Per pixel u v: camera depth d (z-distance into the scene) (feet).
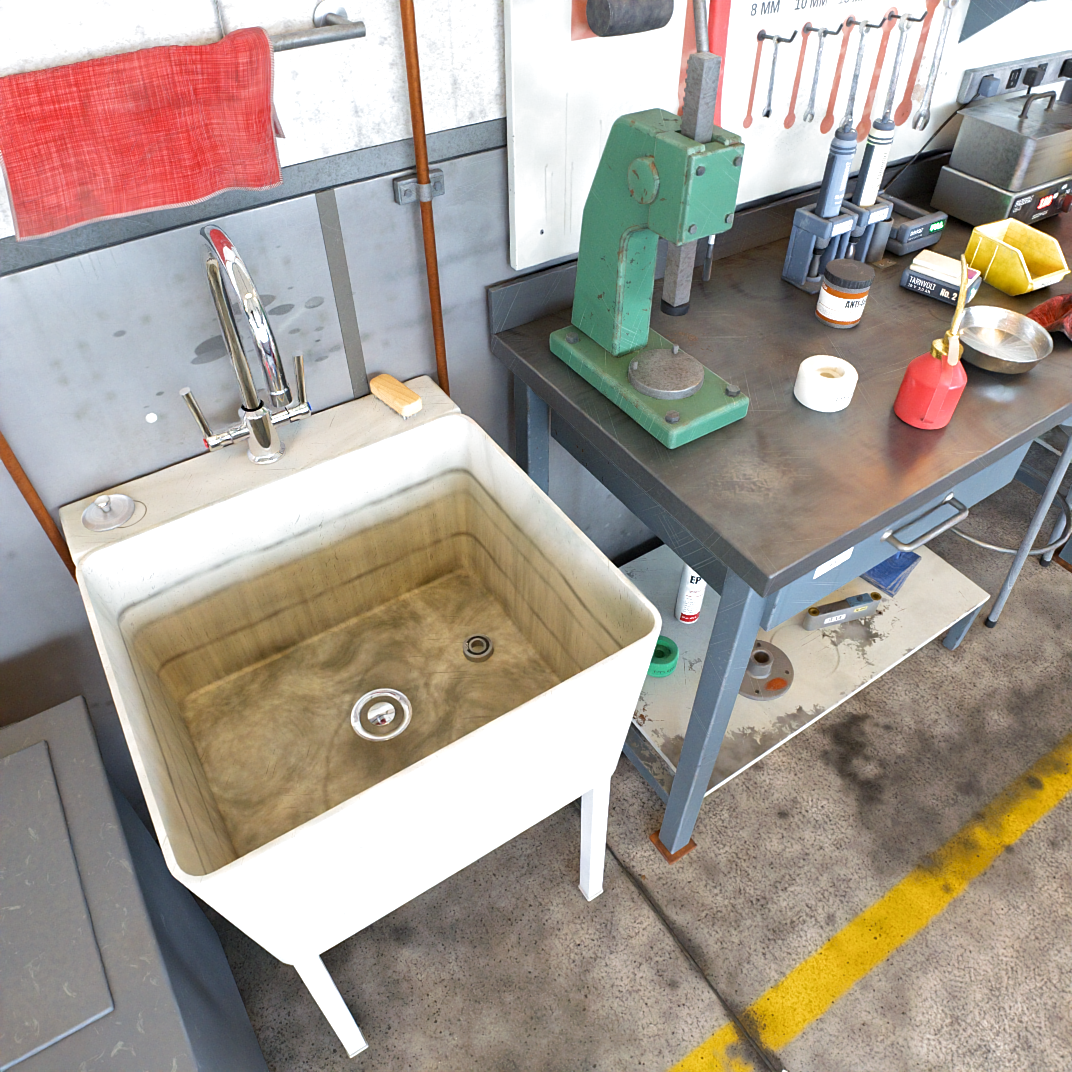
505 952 4.732
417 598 4.345
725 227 3.031
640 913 4.889
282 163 3.062
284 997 4.547
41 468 3.263
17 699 3.897
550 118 3.461
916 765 5.575
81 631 3.872
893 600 5.816
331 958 4.704
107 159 2.461
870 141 4.040
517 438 4.579
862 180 4.168
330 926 3.000
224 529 3.484
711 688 3.805
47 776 3.119
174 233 2.998
